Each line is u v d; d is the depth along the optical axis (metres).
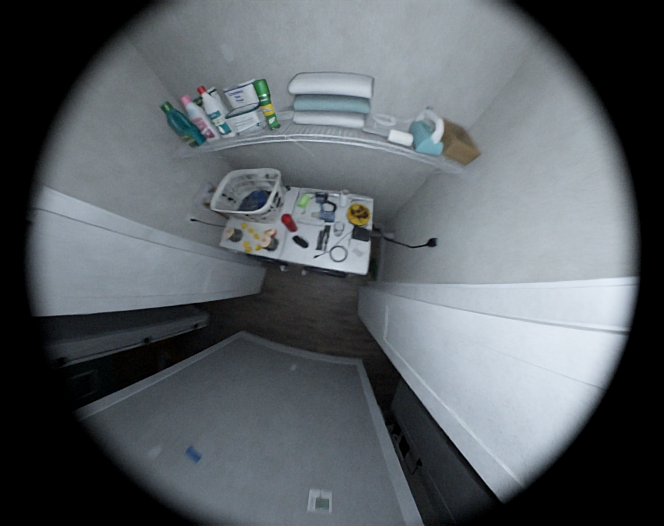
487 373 0.137
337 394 0.868
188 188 0.703
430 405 0.236
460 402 0.159
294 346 1.589
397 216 1.476
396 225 1.479
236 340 1.344
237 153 0.894
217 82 0.323
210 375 0.663
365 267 0.911
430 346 0.354
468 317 0.235
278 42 0.210
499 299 0.218
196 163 0.698
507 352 0.113
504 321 0.141
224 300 1.734
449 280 0.583
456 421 0.134
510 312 0.176
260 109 0.372
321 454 0.320
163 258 0.466
